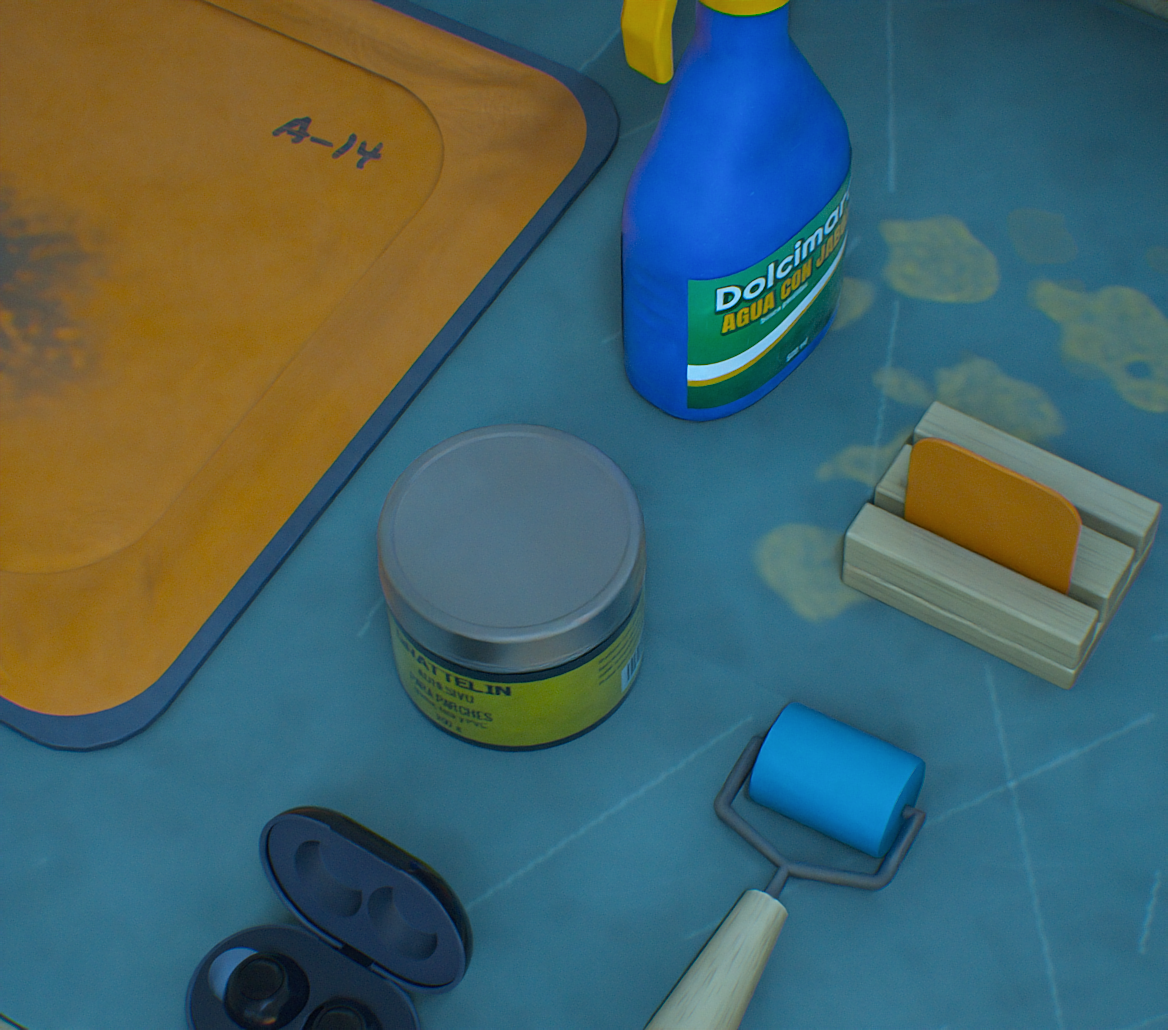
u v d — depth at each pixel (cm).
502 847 83.4
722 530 89.9
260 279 95.3
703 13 81.4
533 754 85.3
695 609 88.2
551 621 80.6
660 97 100.9
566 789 84.5
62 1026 80.2
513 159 97.9
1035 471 87.6
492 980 80.9
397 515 82.9
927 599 86.6
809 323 91.8
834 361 93.8
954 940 81.4
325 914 79.4
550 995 80.6
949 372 93.4
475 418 92.6
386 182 97.7
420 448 92.0
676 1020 77.6
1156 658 86.8
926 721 85.7
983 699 86.1
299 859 79.0
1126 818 83.6
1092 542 86.1
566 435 84.4
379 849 76.2
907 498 86.2
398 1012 77.8
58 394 92.7
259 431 91.3
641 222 86.1
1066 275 95.8
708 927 81.8
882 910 82.0
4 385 92.9
